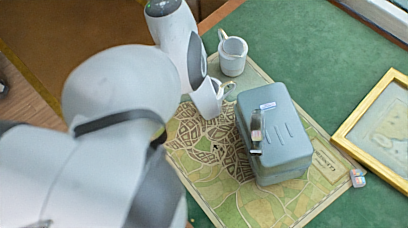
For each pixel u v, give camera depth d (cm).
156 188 34.1
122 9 204.6
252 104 90.2
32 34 199.6
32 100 181.9
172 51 68.5
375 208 90.6
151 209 32.9
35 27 201.6
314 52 111.5
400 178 91.5
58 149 34.6
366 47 111.4
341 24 115.6
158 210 33.1
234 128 101.6
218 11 120.5
